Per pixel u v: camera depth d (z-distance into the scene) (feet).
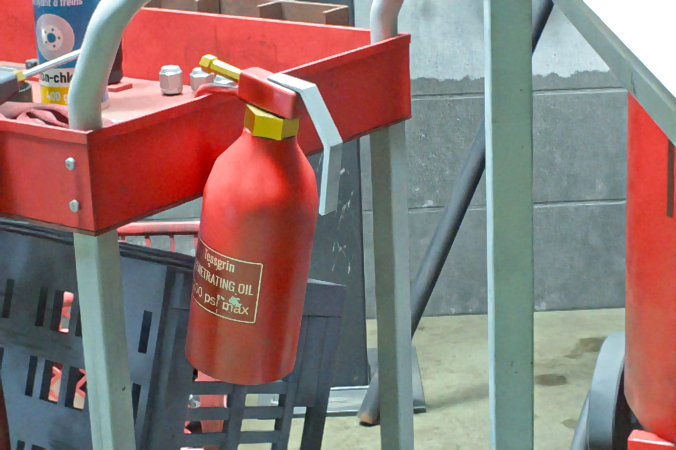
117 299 4.131
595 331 9.442
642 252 6.628
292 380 4.992
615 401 7.352
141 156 4.105
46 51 5.159
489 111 4.511
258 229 4.136
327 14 5.141
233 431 4.802
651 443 6.720
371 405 8.286
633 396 6.879
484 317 9.729
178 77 5.385
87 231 4.029
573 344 9.267
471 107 9.403
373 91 4.852
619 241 9.656
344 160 8.343
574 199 9.575
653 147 6.429
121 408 4.202
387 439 5.306
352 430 8.289
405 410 5.273
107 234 4.068
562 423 8.265
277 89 4.088
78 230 4.047
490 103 4.500
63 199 4.050
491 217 4.597
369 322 9.727
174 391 4.572
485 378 8.855
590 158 9.505
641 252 6.636
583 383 8.736
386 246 5.102
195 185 4.283
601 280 9.725
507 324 4.688
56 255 4.792
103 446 4.225
